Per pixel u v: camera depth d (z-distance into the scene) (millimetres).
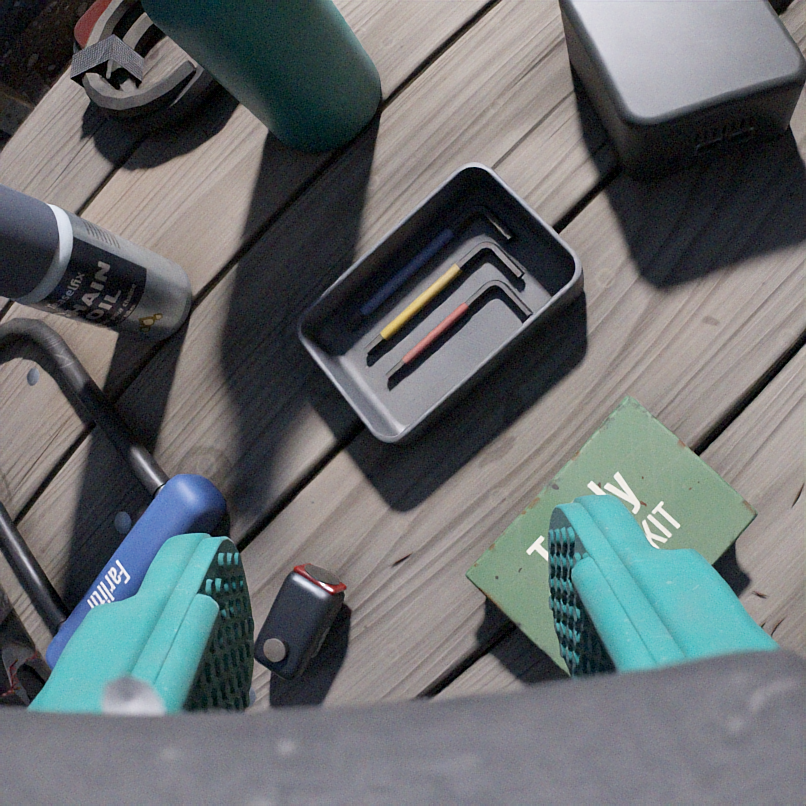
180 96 401
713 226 326
